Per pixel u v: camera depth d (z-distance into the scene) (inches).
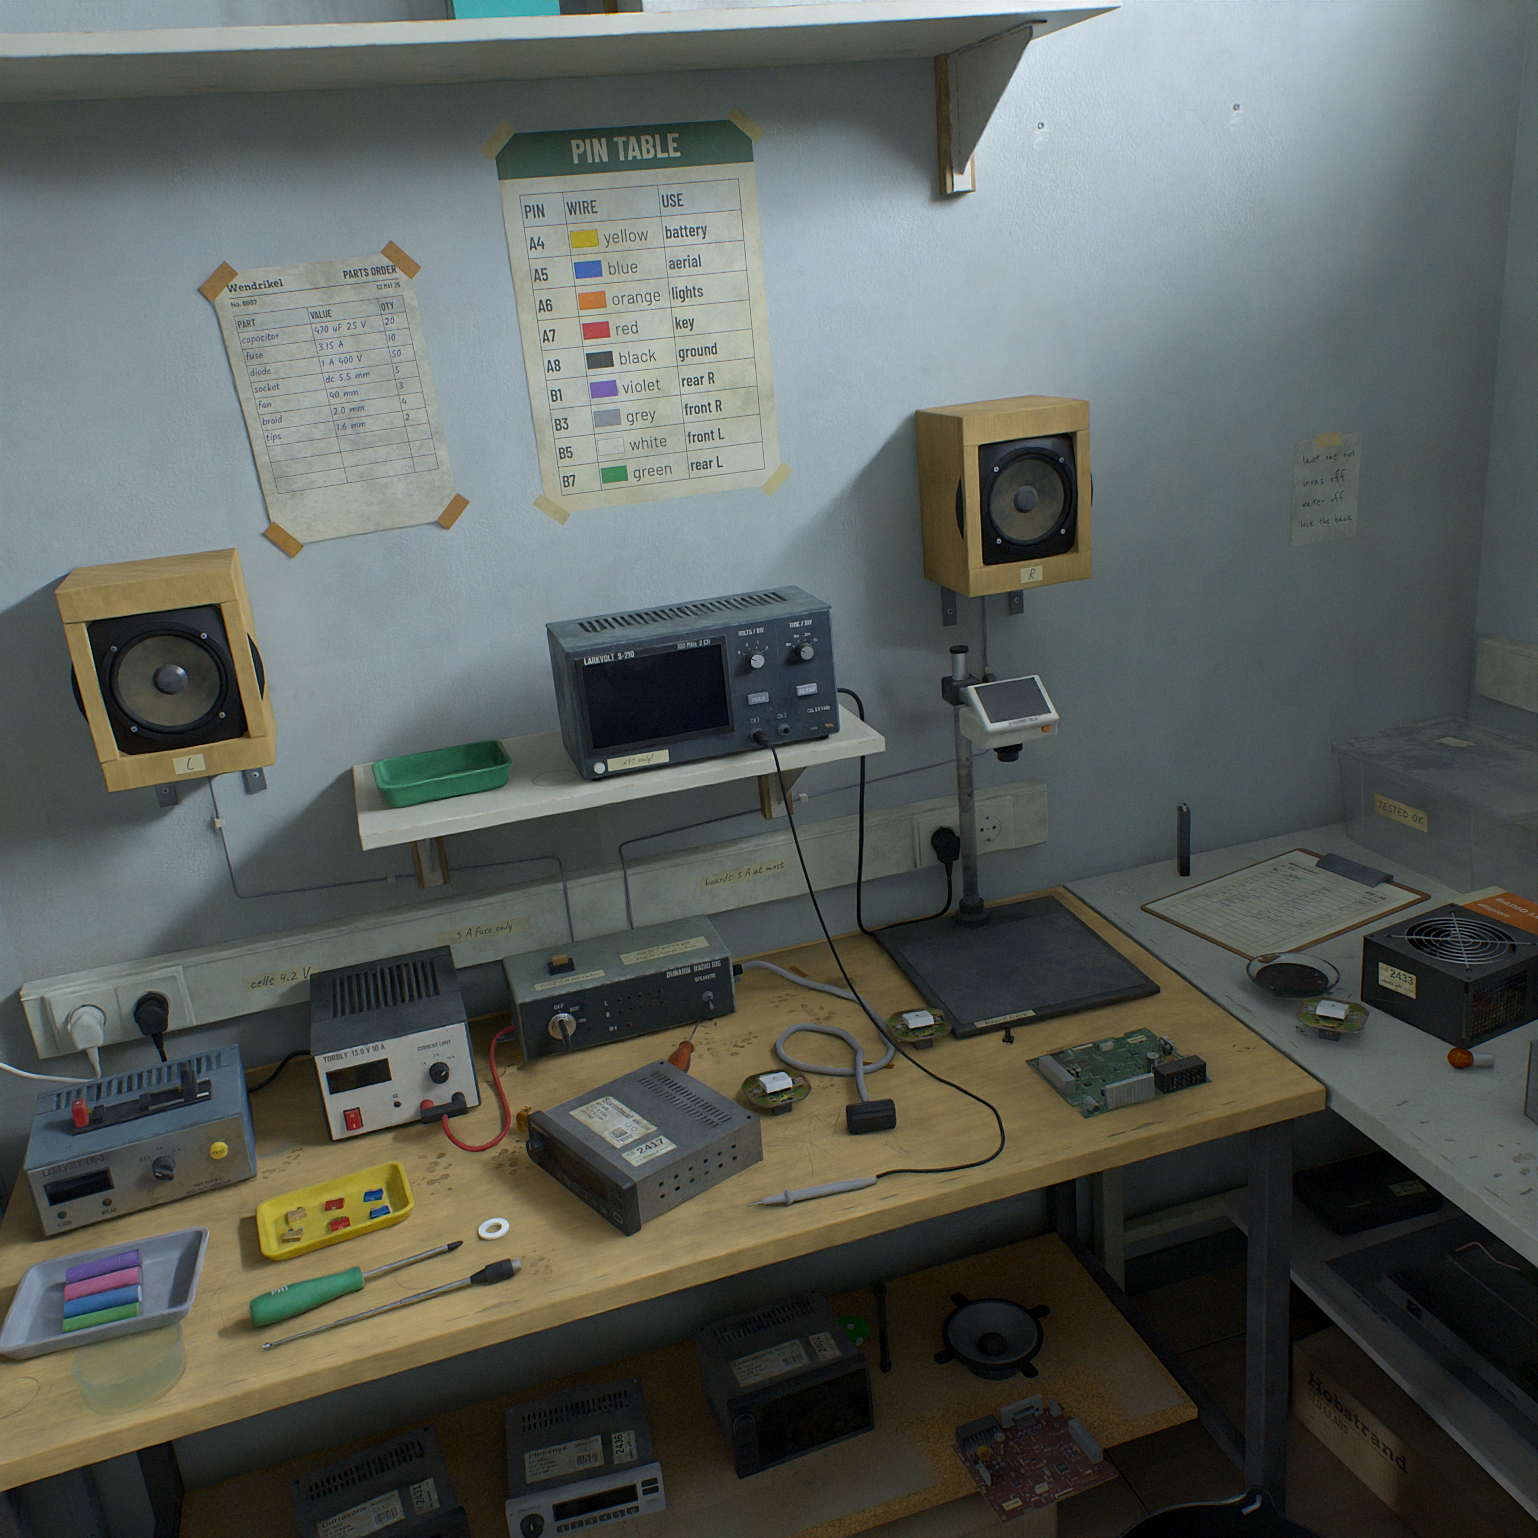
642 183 65.55
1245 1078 62.52
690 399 69.03
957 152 68.52
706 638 62.84
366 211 62.55
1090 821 83.20
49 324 60.25
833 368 70.78
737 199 67.01
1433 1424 76.53
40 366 60.59
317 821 69.60
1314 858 82.75
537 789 63.54
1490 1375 74.27
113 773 60.50
